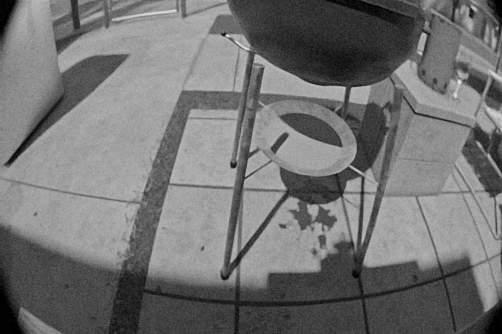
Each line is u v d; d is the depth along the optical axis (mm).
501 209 966
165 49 1971
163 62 1789
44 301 572
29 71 1009
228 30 2324
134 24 2598
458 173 1166
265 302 724
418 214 962
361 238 886
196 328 648
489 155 1302
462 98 1982
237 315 691
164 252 808
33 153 1063
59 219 820
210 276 769
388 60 379
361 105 1530
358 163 1163
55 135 1179
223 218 922
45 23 1045
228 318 680
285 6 348
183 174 1055
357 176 1105
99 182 981
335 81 444
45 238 745
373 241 876
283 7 351
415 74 916
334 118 797
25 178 931
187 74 1652
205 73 1666
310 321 681
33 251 688
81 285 664
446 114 754
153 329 625
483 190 1079
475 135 1505
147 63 1784
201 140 1204
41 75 1137
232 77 1639
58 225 801
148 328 624
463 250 815
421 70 870
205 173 1066
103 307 634
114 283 700
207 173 1067
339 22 332
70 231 796
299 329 664
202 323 661
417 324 633
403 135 854
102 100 1427
